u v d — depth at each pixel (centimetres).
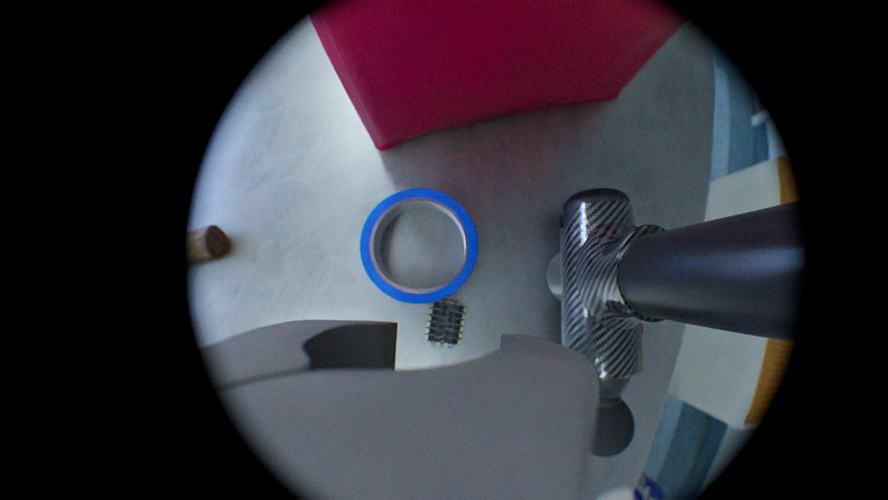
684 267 10.6
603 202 19.3
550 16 14.6
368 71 14.5
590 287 18.3
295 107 23.7
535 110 27.4
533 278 26.3
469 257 23.0
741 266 8.1
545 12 14.2
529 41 16.4
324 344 6.6
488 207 26.0
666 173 29.5
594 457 26.2
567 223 21.6
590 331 19.3
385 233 24.4
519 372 5.2
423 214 25.0
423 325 24.4
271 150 23.1
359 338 8.4
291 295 22.8
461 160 25.9
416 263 24.7
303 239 23.2
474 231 23.2
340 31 11.1
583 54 19.3
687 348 68.2
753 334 8.7
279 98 23.4
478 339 25.1
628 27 16.9
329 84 24.3
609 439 19.0
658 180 29.2
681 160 30.0
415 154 25.2
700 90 31.4
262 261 22.5
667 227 29.0
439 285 24.9
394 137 23.0
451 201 23.1
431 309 24.4
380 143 23.5
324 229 23.6
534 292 26.2
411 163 25.1
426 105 19.9
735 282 8.3
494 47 16.1
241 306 21.9
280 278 22.7
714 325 10.3
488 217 26.0
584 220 19.9
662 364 28.0
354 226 24.0
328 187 23.8
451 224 25.4
